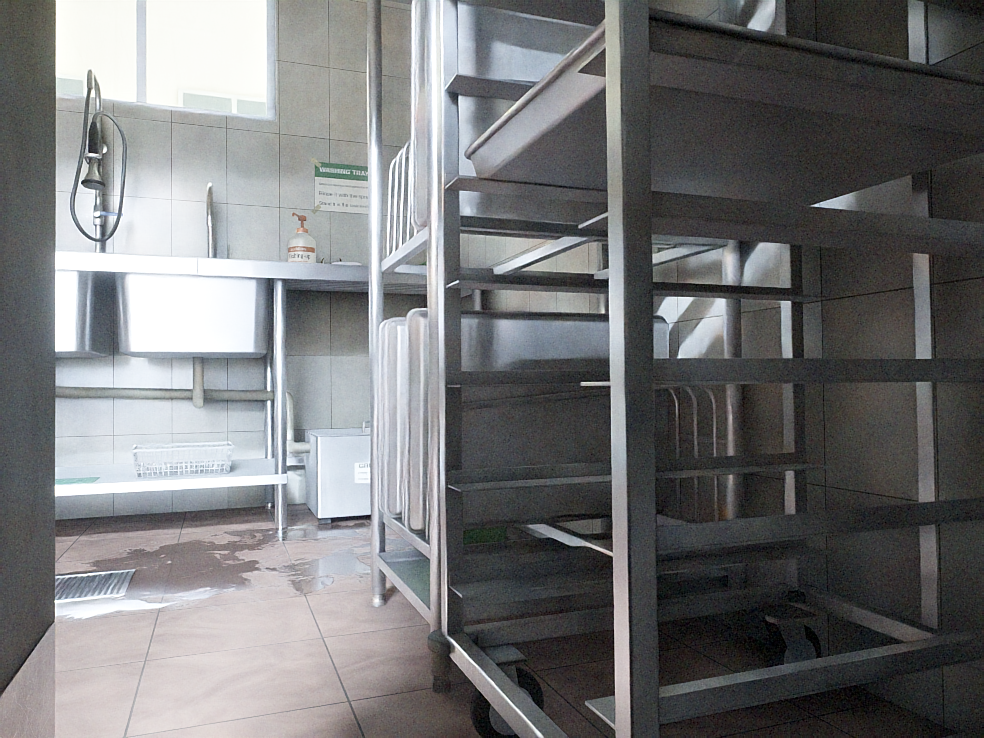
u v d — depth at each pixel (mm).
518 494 1364
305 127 3018
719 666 1216
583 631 1024
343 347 3052
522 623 995
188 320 2278
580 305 1989
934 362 674
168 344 2259
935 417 1003
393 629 1420
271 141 2968
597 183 958
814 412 1207
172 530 2445
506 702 754
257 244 2940
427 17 1146
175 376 2822
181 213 2843
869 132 774
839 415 1159
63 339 2159
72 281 2164
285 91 2993
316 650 1311
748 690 592
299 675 1198
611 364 549
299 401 2984
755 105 695
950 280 982
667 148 819
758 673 652
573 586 1366
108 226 2752
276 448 2341
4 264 419
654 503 536
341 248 3058
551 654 1279
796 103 683
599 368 1419
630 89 537
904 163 885
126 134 2781
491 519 1346
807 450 1222
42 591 506
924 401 966
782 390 1276
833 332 1170
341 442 2550
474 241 2813
